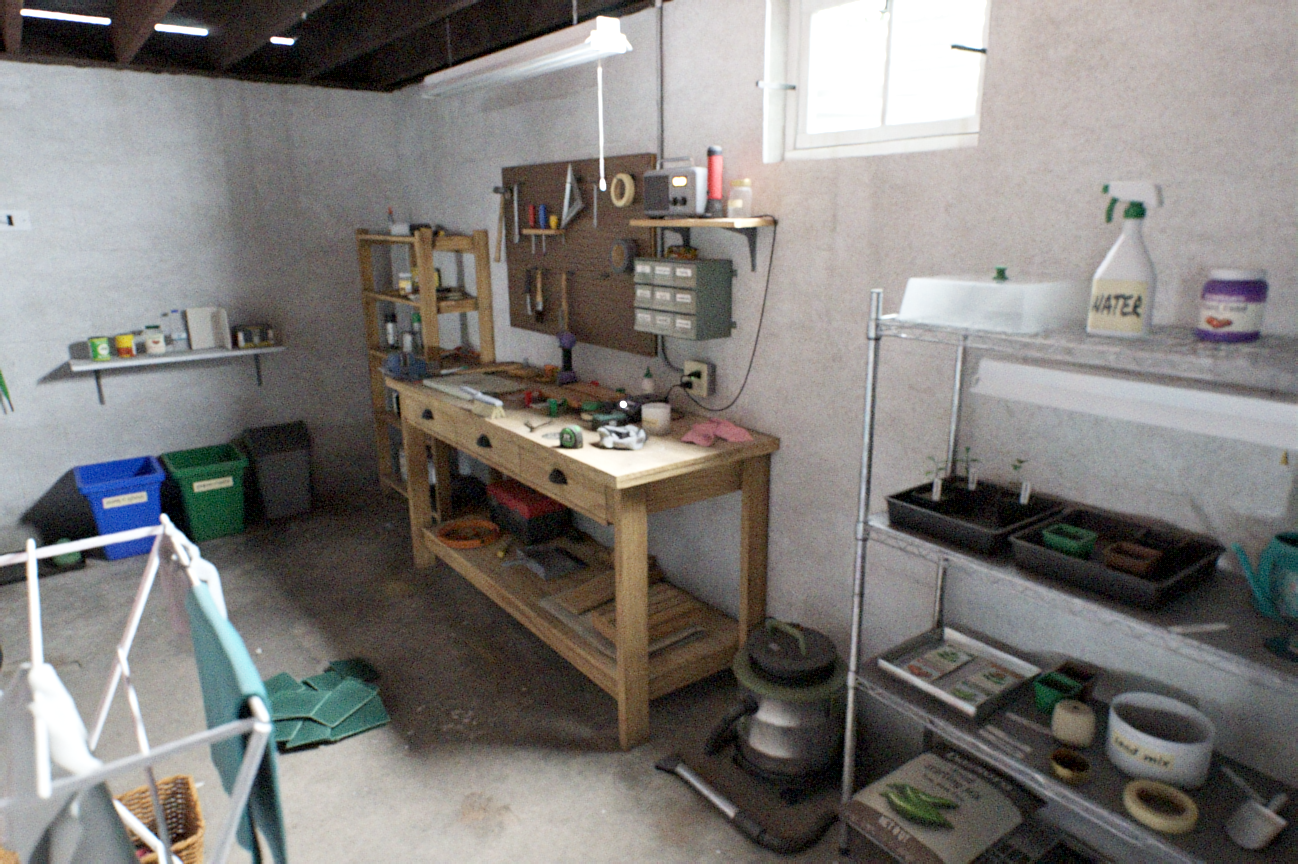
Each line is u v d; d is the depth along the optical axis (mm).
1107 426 1783
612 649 2710
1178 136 1592
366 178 4662
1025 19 1785
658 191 2661
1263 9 1460
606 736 2604
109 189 3987
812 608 2600
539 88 3400
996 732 1749
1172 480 1697
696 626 2802
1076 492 1860
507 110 3641
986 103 1884
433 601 3521
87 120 3887
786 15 2400
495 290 4026
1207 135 1554
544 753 2527
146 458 4260
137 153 4022
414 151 4538
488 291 4044
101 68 3884
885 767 2449
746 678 2282
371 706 2708
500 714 2725
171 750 982
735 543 2856
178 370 4309
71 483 4138
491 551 3524
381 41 3454
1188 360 1294
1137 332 1458
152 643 3213
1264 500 1575
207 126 4168
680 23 2657
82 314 4023
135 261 4105
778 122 2464
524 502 3581
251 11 3429
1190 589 1541
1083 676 1873
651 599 2854
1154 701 1711
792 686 2237
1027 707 1838
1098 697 1898
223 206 4277
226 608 3487
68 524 4167
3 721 1163
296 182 4455
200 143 4165
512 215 3708
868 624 2423
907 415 2192
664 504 2464
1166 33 1581
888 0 2130
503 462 2896
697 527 3016
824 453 2452
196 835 1991
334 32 3858
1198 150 1569
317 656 3098
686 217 2785
